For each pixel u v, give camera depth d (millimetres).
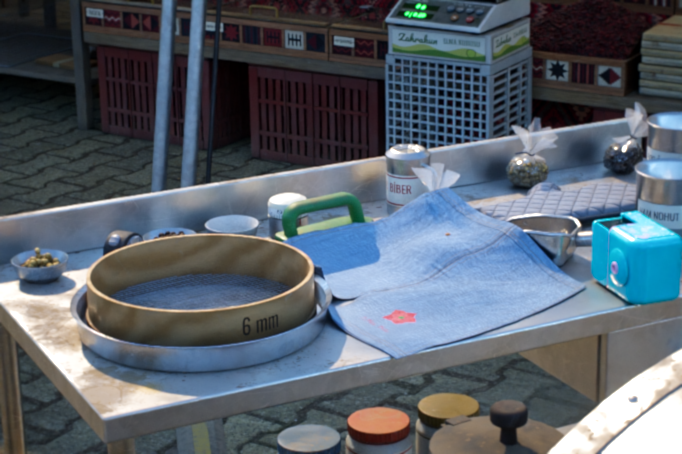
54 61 6721
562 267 2486
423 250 2481
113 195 5710
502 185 2870
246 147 6227
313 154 5959
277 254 2375
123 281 2368
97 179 5880
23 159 6133
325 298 2295
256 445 3887
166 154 4741
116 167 6023
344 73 5775
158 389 2098
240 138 6321
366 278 2447
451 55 5183
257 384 2108
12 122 6625
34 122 6614
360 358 2179
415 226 2566
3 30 7182
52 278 2453
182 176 4699
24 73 6648
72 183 5849
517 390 4148
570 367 2443
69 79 6535
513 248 2469
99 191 5747
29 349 2284
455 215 2565
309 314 2245
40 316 2337
